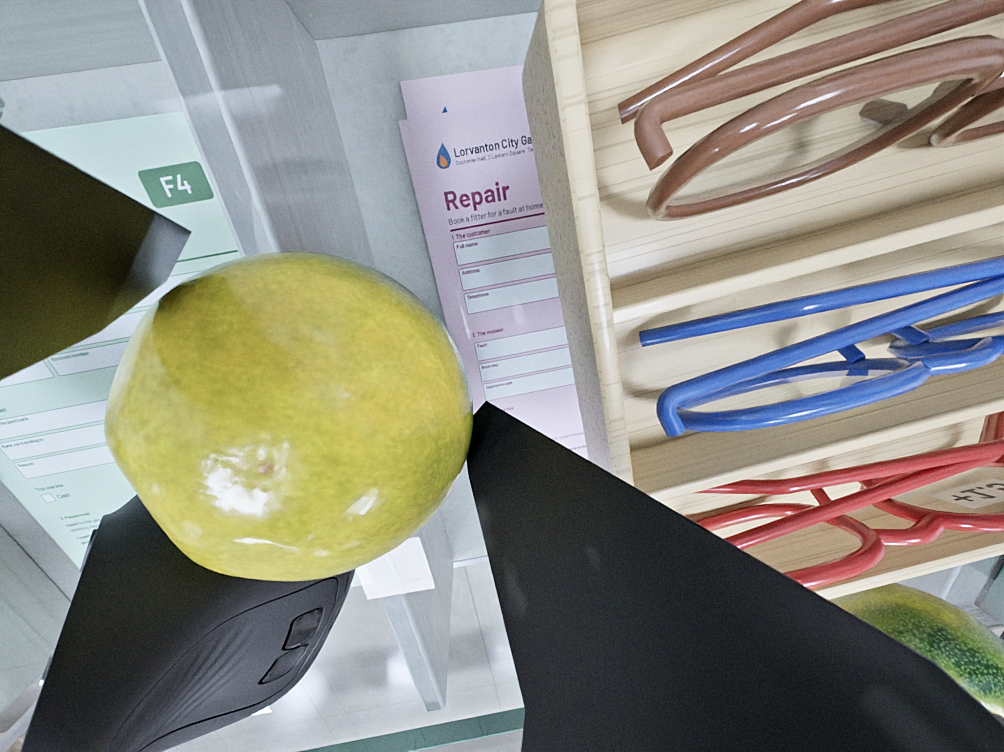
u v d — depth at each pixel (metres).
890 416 0.098
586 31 0.066
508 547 0.065
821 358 0.107
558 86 0.056
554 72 0.055
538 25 0.057
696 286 0.074
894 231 0.075
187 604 0.071
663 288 0.080
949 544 0.115
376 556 0.061
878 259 0.097
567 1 0.052
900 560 0.114
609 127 0.079
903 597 0.132
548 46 0.055
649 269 0.092
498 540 0.067
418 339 0.057
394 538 0.060
